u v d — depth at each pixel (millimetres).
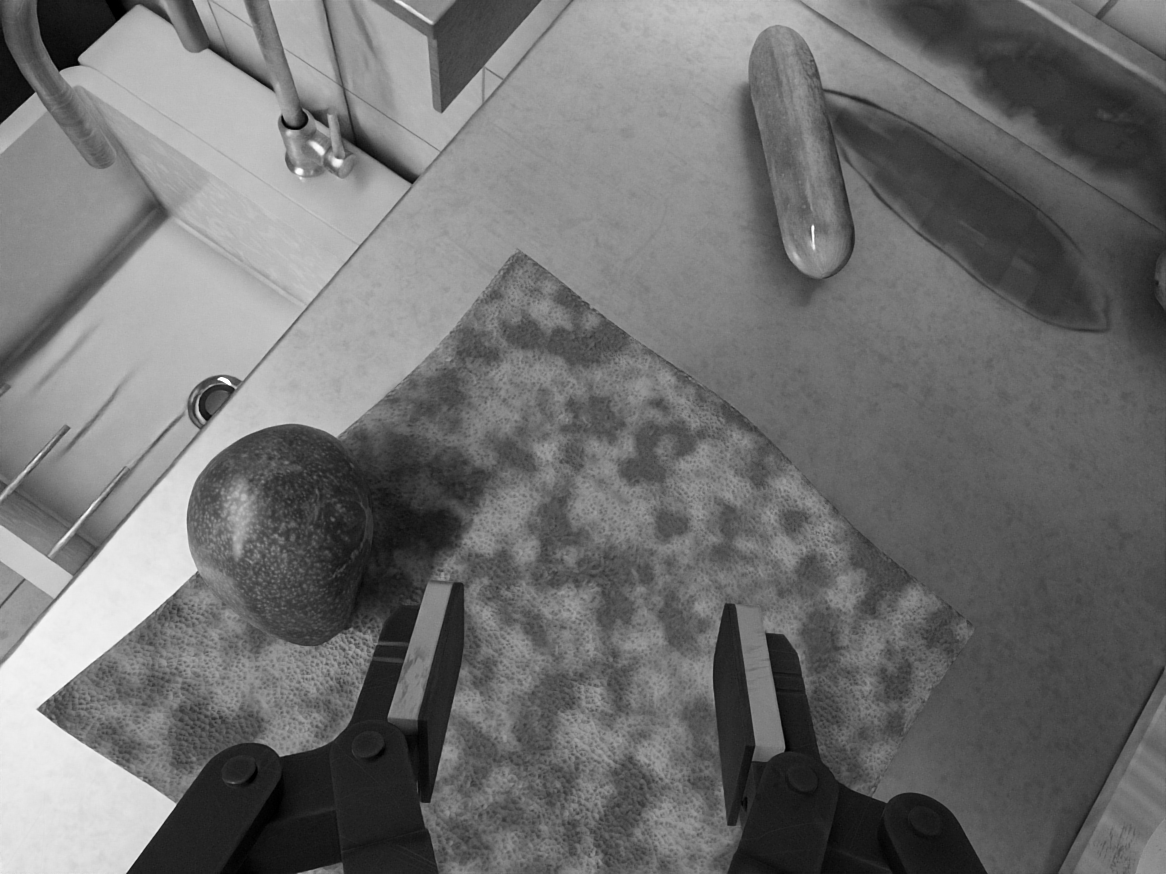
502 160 480
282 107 985
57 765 373
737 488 445
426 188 469
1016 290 499
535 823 390
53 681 381
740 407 458
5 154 1057
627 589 424
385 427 429
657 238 479
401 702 151
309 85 1091
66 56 1190
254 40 1076
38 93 685
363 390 435
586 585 422
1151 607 457
